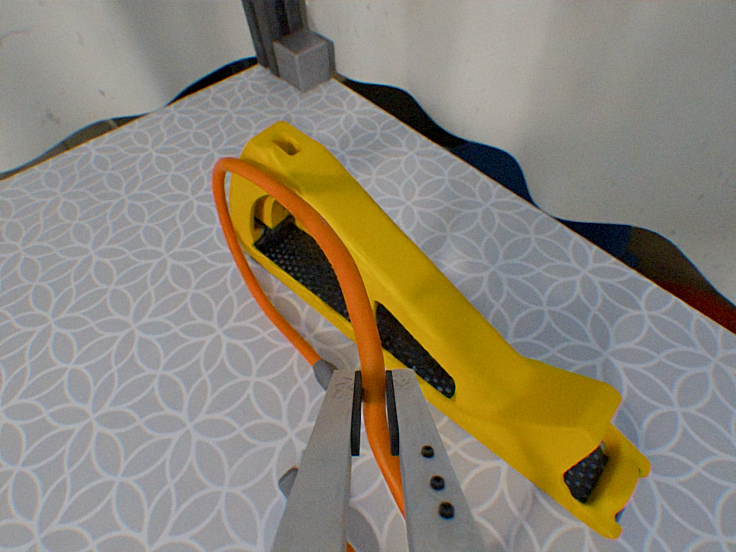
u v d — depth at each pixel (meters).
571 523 0.180
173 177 0.327
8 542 0.189
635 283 0.246
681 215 0.248
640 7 0.176
